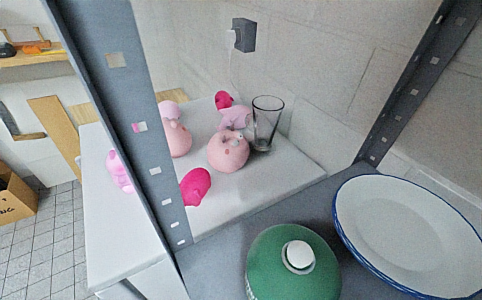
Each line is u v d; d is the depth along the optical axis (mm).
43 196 1494
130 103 151
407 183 378
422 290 253
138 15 1249
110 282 371
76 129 1405
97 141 629
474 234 308
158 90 1576
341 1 413
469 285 260
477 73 290
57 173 1520
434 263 298
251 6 649
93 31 117
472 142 316
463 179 340
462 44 292
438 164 362
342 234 306
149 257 391
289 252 217
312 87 545
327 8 442
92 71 128
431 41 312
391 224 341
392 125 398
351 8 401
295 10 512
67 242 1261
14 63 907
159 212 240
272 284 211
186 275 288
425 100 349
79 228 1328
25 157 1356
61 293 1071
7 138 1249
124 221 442
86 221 439
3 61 887
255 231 339
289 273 214
